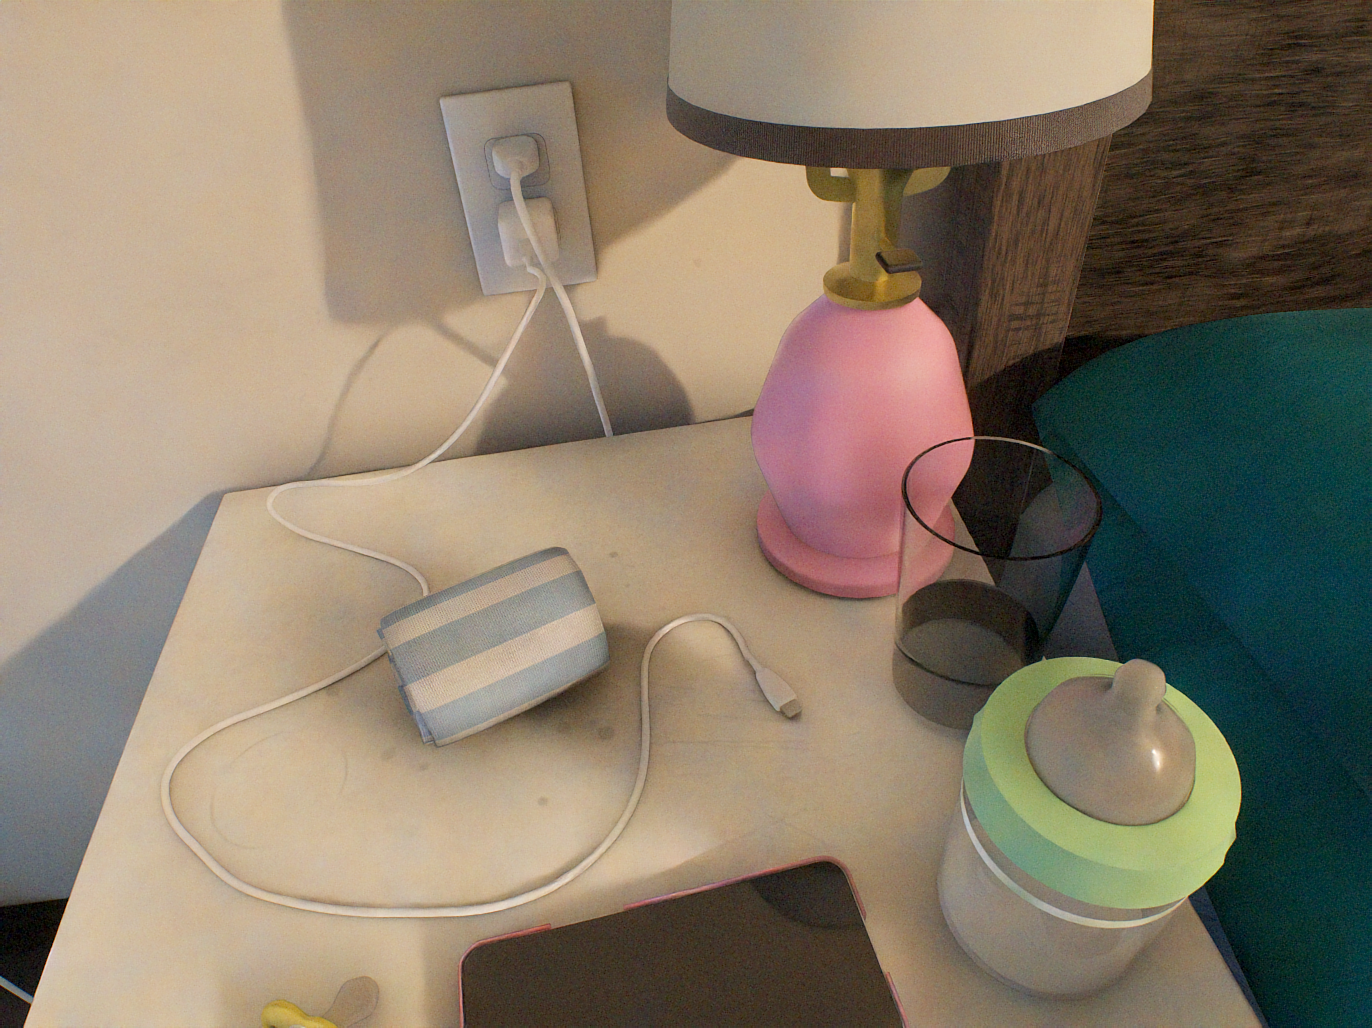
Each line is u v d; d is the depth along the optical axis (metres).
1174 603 0.427
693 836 0.350
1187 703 0.261
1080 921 0.245
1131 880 0.226
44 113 0.414
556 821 0.359
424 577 0.478
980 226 0.472
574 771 0.377
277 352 0.518
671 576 0.466
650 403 0.585
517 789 0.372
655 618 0.444
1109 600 0.453
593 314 0.536
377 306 0.510
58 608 0.617
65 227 0.451
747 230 0.516
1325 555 0.338
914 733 0.380
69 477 0.549
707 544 0.484
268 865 0.350
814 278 0.544
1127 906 0.231
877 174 0.338
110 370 0.507
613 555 0.482
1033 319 0.506
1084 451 0.467
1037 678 0.272
